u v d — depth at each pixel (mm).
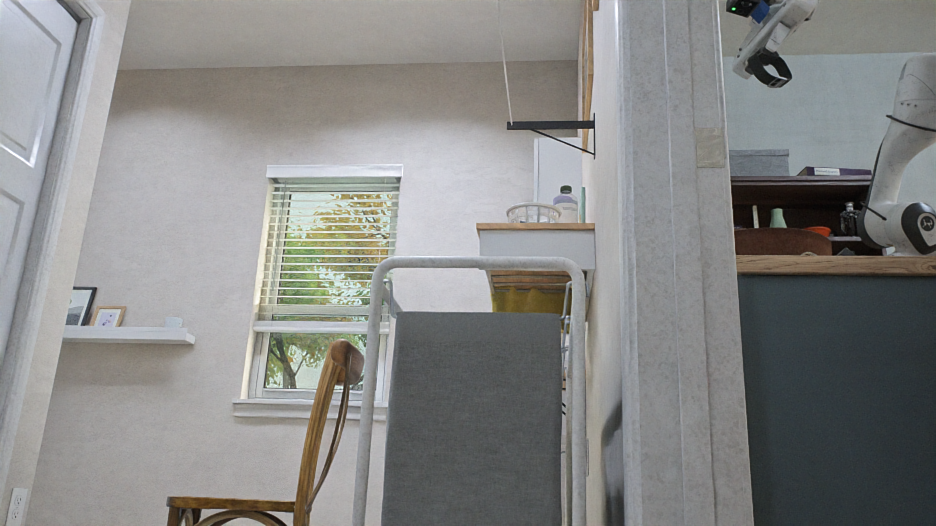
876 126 3861
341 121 4173
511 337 1196
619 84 1145
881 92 3914
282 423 3700
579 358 1146
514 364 1183
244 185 4113
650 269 1032
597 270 1996
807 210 3736
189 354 3853
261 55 4225
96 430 3781
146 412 3784
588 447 2477
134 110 4327
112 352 3897
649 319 1011
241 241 4014
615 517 1352
